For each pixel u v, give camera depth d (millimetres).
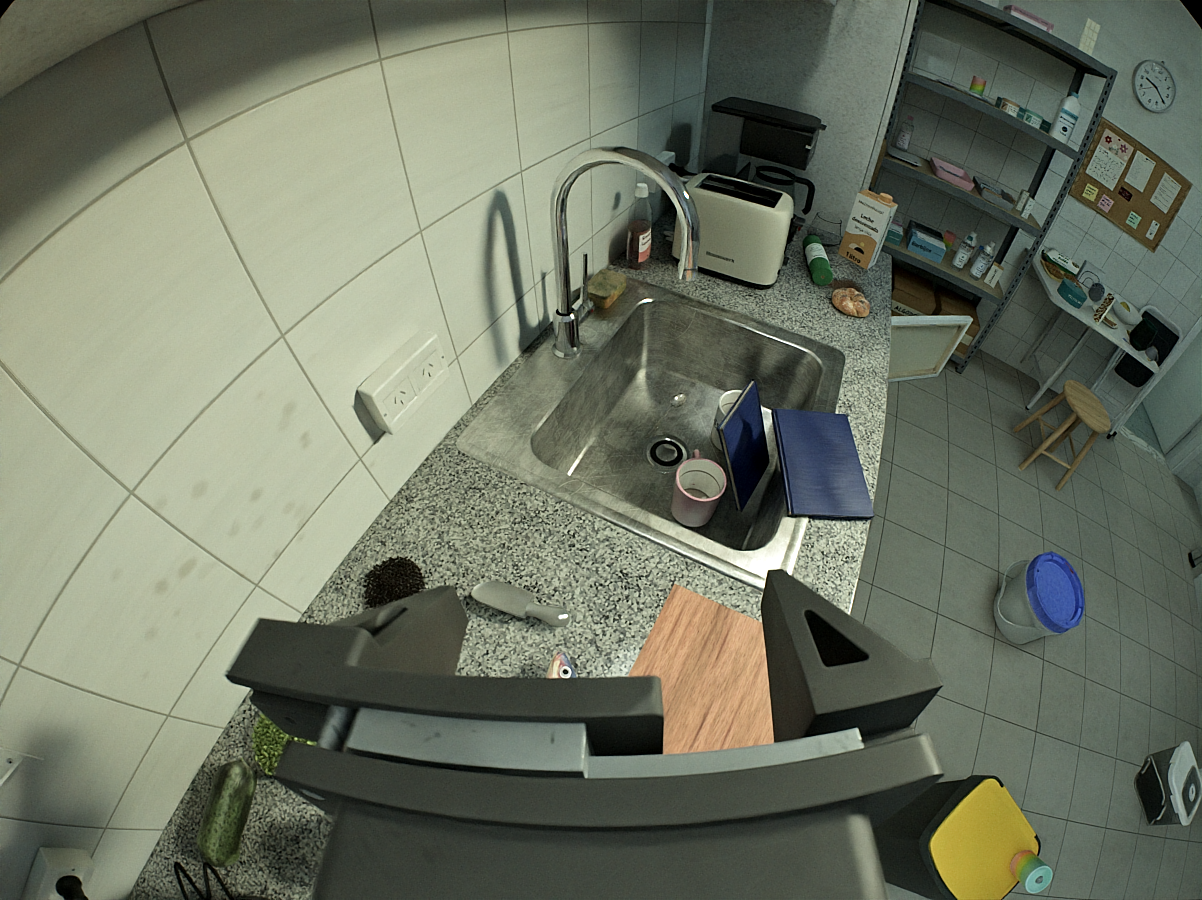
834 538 562
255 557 413
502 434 666
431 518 589
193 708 359
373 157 354
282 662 72
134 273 207
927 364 1988
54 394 176
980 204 1404
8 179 90
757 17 753
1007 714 1083
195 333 276
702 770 59
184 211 222
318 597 520
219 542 363
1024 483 1639
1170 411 1681
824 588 523
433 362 539
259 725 400
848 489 590
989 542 1480
